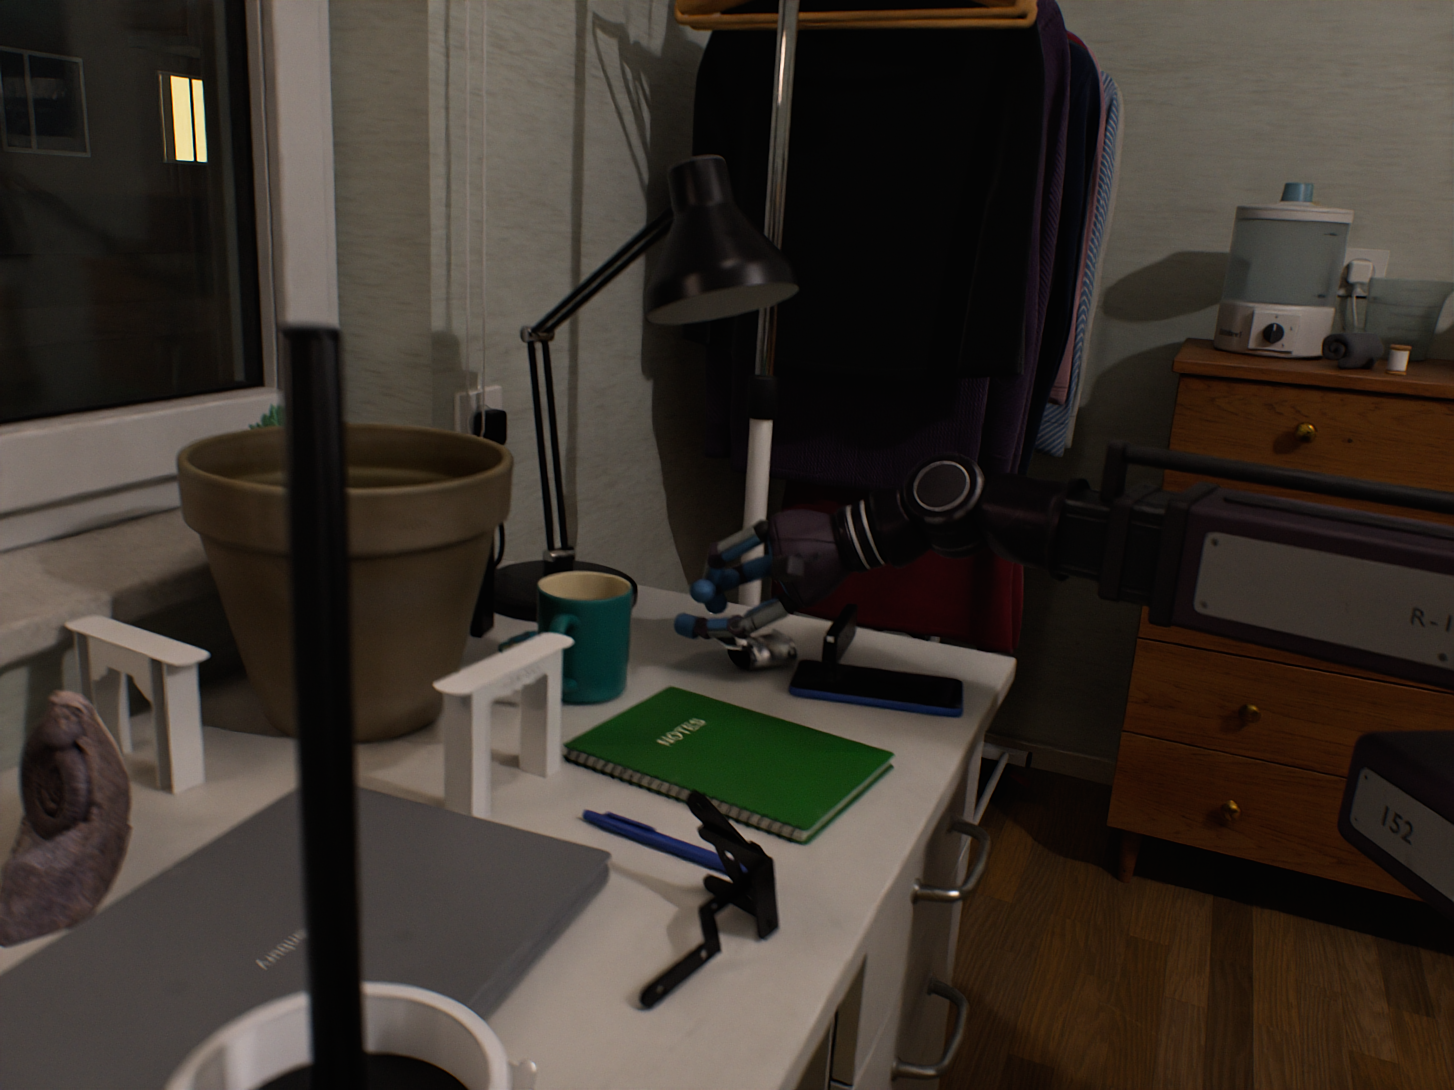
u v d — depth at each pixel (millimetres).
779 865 763
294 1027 412
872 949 830
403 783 843
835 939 688
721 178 993
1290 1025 1788
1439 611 757
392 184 1200
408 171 1188
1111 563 883
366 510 796
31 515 970
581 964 653
